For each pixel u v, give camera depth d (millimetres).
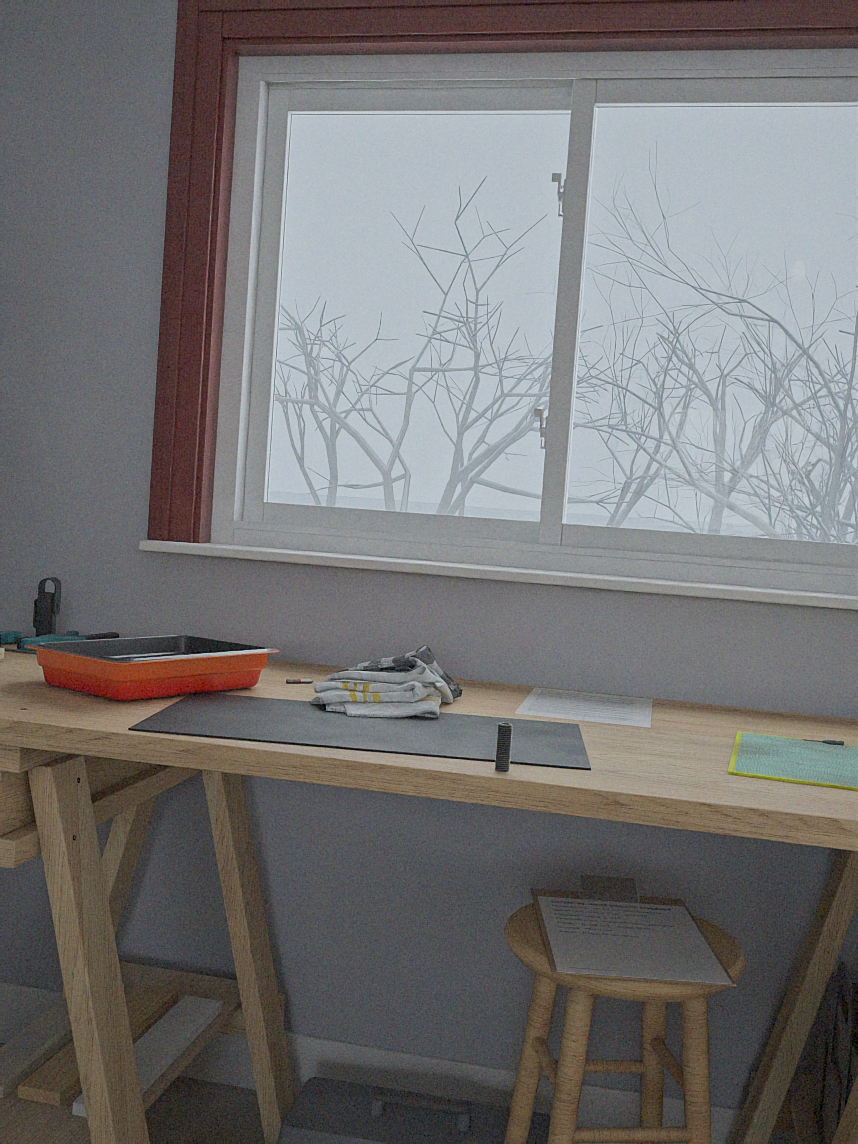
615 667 2133
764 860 2089
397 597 2216
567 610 2148
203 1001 2078
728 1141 2109
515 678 2173
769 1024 2099
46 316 2350
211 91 2244
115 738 1479
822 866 2068
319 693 1766
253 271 2334
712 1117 2113
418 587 2206
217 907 2320
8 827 1557
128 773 1894
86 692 1718
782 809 1317
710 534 2149
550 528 2211
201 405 2286
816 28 2016
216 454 2341
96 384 2332
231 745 1448
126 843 2152
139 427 2316
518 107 2230
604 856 2151
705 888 2114
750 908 2098
